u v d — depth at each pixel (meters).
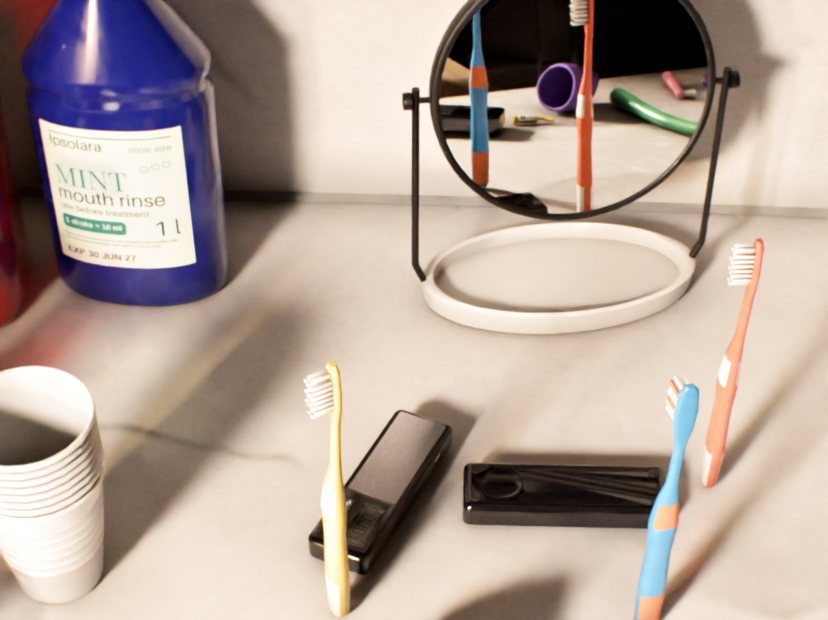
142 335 0.948
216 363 0.929
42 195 1.057
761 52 0.962
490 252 0.998
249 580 0.801
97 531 0.770
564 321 0.940
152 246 0.931
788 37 0.954
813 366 0.928
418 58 0.977
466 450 0.874
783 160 1.017
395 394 0.909
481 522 0.825
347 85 0.993
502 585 0.799
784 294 0.980
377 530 0.804
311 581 0.801
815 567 0.807
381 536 0.803
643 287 0.972
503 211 1.045
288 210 1.045
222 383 0.915
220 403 0.902
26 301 0.972
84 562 0.770
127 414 0.895
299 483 0.854
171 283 0.952
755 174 1.026
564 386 0.914
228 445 0.876
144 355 0.934
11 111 1.016
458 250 0.988
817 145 1.008
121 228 0.922
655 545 0.727
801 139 1.005
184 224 0.925
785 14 0.943
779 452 0.873
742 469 0.863
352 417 0.894
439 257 0.979
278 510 0.839
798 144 1.008
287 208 1.047
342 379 0.918
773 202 1.041
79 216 0.923
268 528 0.829
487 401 0.904
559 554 0.815
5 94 1.007
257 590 0.796
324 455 0.871
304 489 0.851
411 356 0.934
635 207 1.045
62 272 0.971
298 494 0.848
